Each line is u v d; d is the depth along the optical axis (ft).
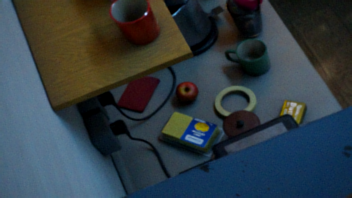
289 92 5.926
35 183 3.287
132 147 5.997
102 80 4.517
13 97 3.720
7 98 3.591
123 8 4.541
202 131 5.771
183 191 2.478
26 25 4.930
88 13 4.854
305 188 2.379
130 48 4.603
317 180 2.384
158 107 6.128
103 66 4.576
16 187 2.981
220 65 6.237
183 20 5.946
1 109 3.378
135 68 4.507
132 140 6.034
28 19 4.956
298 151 2.458
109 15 4.799
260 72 6.024
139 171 5.857
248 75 6.112
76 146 4.661
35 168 3.420
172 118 5.906
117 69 4.536
